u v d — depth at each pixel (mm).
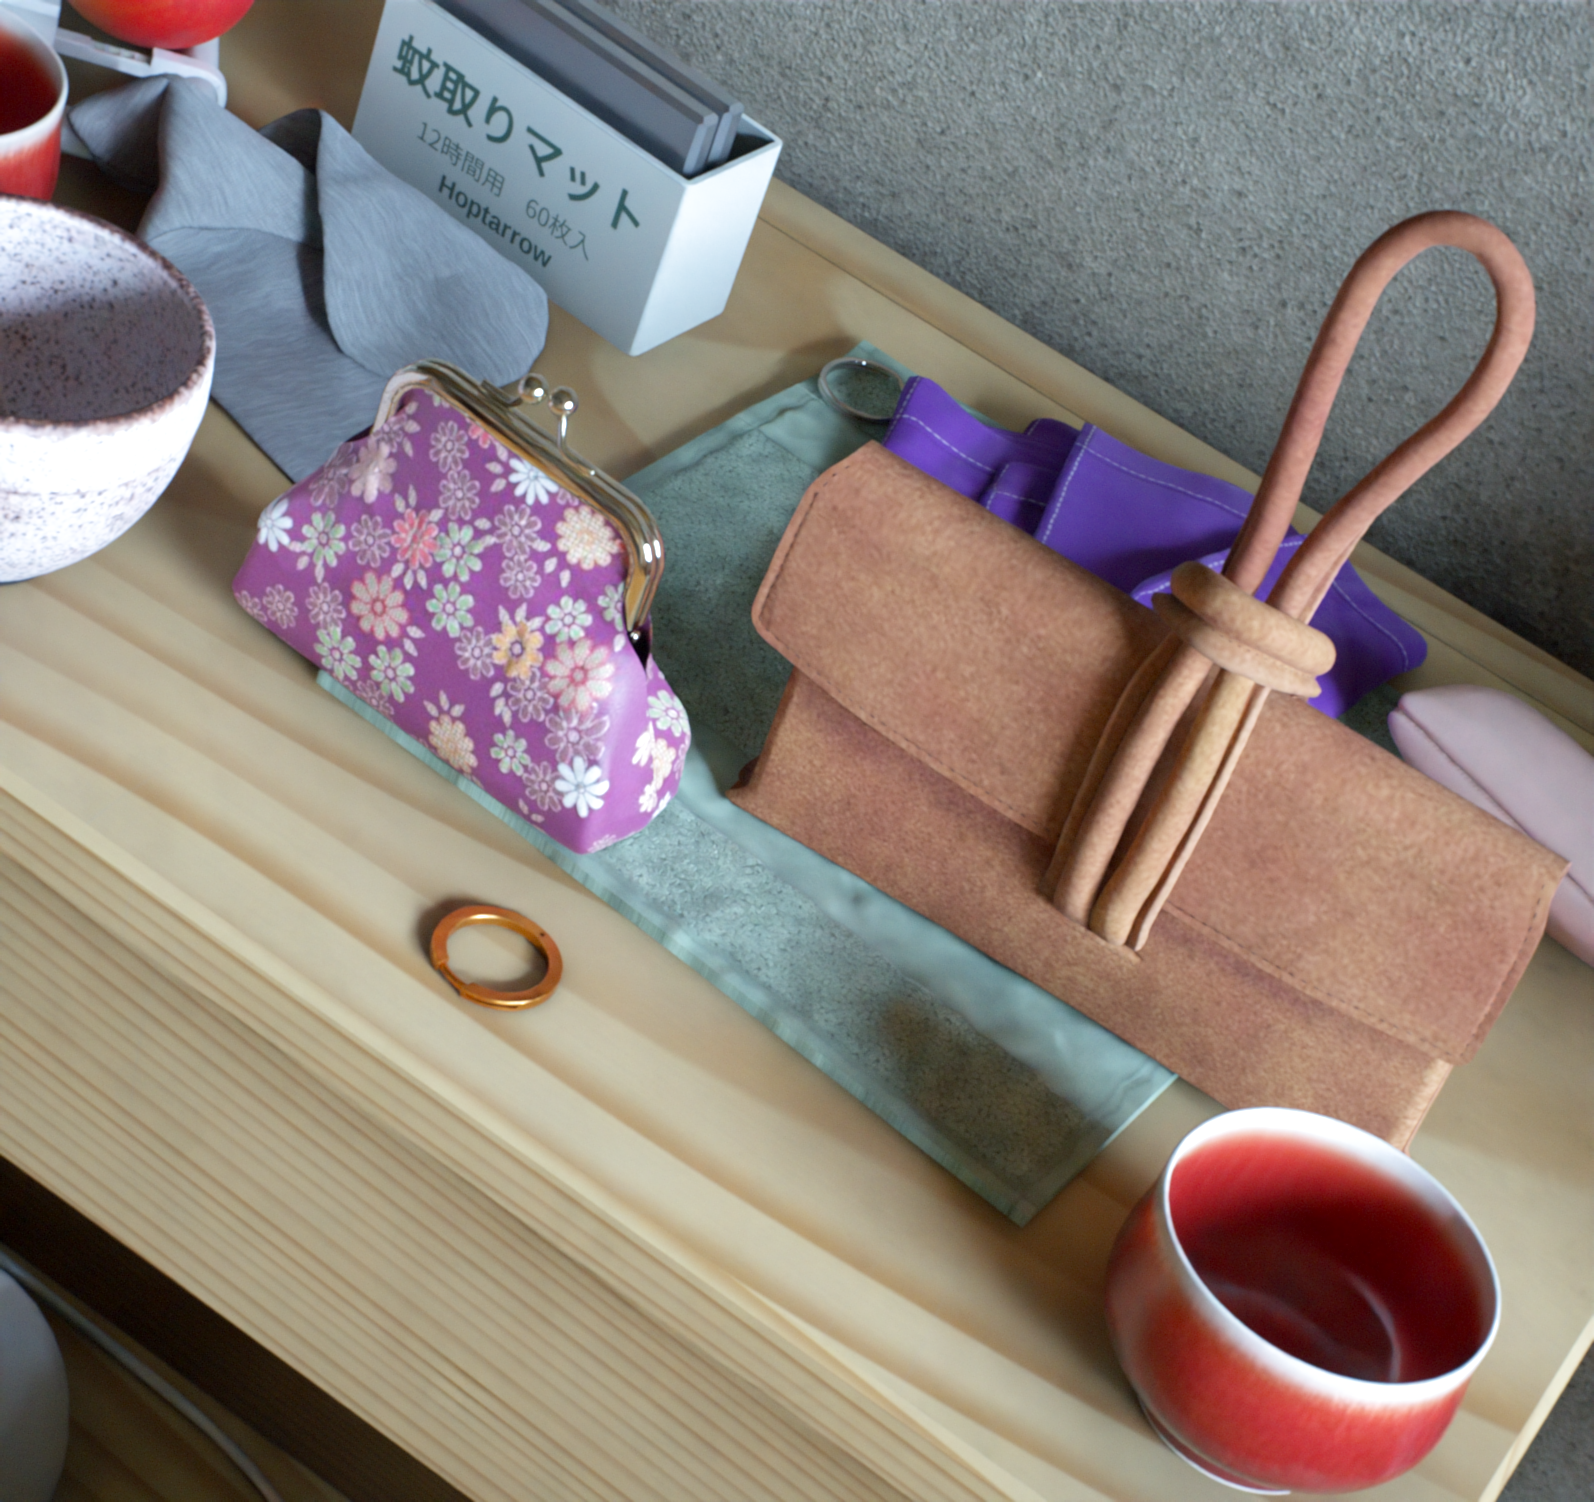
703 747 960
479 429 889
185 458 989
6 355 948
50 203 929
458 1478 937
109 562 948
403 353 1048
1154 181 1149
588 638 889
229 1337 1616
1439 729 1010
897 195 1198
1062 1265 867
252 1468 1546
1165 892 881
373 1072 857
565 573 886
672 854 925
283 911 873
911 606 886
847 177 1205
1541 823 993
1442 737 1009
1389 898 859
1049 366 1160
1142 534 1063
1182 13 1120
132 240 929
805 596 900
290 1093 906
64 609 929
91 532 897
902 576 883
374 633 914
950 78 1170
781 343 1121
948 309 1166
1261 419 1166
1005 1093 898
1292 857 866
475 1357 914
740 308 1128
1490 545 1145
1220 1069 908
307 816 900
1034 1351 844
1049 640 872
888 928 930
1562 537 1132
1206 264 1153
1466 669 1106
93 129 1052
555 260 1092
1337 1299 866
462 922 886
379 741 929
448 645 904
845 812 927
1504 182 1091
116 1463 1533
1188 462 1143
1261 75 1116
